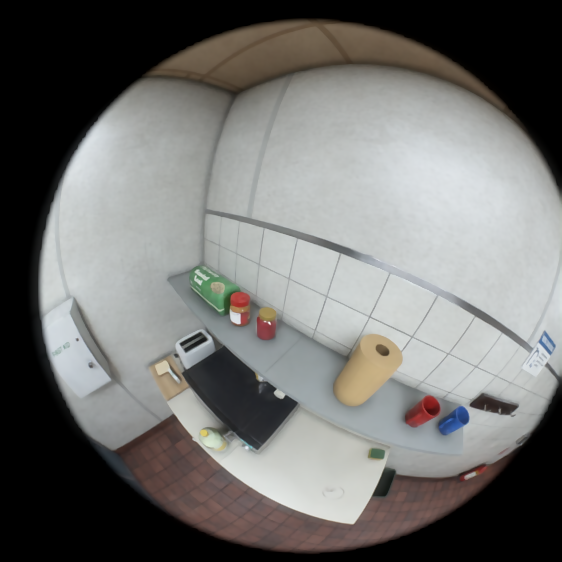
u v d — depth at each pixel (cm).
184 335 94.1
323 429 71.8
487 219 22.9
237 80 29.0
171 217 60.5
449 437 24.3
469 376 33.8
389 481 54.6
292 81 30.1
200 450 77.8
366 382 33.3
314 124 36.6
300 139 40.7
